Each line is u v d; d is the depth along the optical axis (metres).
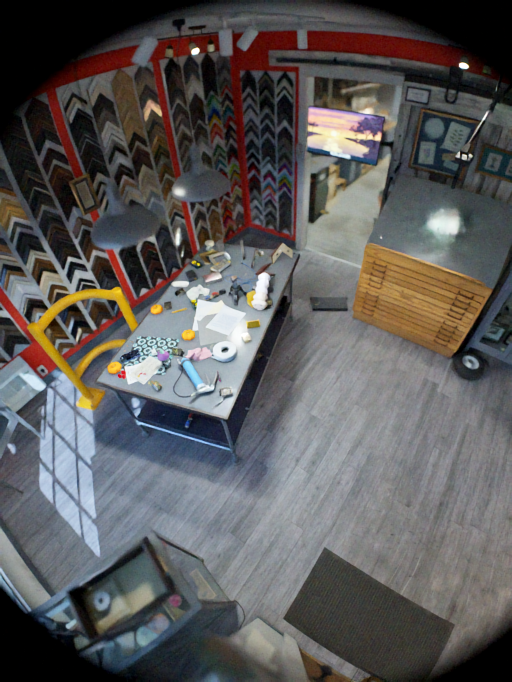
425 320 3.173
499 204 2.617
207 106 3.307
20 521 2.290
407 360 3.326
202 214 4.040
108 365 2.255
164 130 3.042
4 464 2.608
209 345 2.362
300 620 1.911
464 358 3.198
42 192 2.350
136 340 2.404
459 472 2.534
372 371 3.241
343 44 2.645
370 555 2.167
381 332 3.599
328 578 2.076
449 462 2.596
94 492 2.479
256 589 2.045
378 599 1.974
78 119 2.305
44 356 3.042
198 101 3.192
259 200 4.523
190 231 4.047
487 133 2.492
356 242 4.863
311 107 3.091
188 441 2.779
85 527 2.295
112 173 2.815
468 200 2.719
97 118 2.438
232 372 2.193
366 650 1.774
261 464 2.635
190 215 3.911
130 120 2.689
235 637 0.895
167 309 2.626
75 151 2.441
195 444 2.760
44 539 2.215
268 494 2.475
